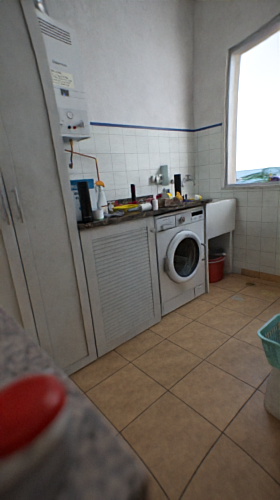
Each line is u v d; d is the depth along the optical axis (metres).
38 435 0.183
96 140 2.177
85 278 1.585
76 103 1.789
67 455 0.208
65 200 1.431
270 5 2.279
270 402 1.277
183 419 1.277
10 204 1.256
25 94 1.246
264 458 1.120
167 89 2.613
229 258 2.910
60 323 1.529
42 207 1.363
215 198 2.907
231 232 2.845
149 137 2.544
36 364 0.333
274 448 1.152
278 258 2.596
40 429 0.184
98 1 2.068
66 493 0.203
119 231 1.702
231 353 1.694
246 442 1.168
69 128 1.768
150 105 2.501
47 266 1.426
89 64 2.059
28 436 0.180
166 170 2.645
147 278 1.949
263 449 1.147
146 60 2.401
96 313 1.677
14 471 0.179
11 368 0.331
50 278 1.447
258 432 1.205
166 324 2.077
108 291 1.722
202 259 2.331
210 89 2.709
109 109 2.221
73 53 1.741
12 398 0.202
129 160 2.425
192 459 1.116
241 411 1.297
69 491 0.204
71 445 0.215
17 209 1.279
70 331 1.581
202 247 2.396
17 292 1.336
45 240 1.398
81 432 0.239
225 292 2.537
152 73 2.465
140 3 2.298
